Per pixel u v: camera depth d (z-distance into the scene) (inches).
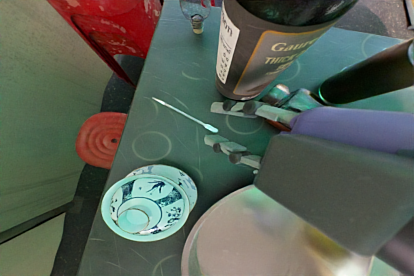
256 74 4.89
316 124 2.25
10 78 19.94
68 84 27.69
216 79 7.24
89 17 16.03
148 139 8.71
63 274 36.72
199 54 8.86
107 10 14.86
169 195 6.24
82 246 36.93
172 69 8.83
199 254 8.41
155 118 8.74
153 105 8.76
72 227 37.04
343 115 2.02
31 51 21.30
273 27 2.90
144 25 17.59
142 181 6.43
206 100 8.79
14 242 26.63
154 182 6.42
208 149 8.71
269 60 4.02
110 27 17.15
